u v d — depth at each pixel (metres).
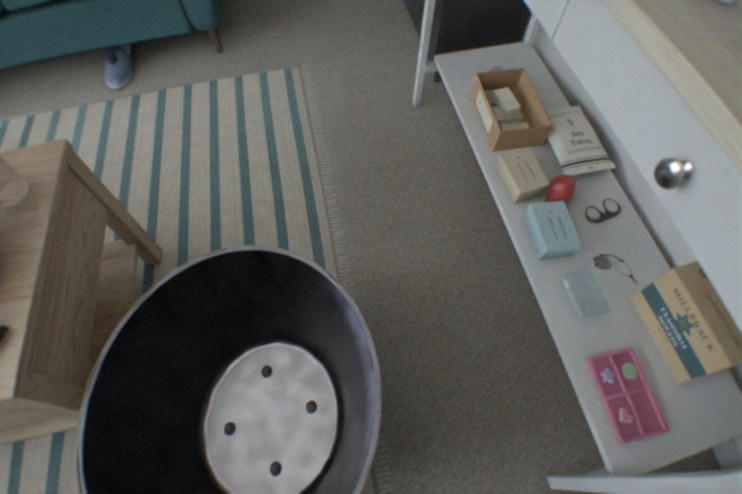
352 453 0.717
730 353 0.690
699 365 0.749
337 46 1.627
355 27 1.689
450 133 1.394
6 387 0.553
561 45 0.579
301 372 0.988
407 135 1.390
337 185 1.286
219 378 0.977
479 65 1.290
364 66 1.566
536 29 1.290
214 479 0.873
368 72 1.549
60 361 0.673
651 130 0.450
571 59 0.564
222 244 1.181
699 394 0.800
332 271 1.138
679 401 0.795
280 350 1.014
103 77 1.547
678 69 0.392
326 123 1.418
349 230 1.206
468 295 1.105
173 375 0.846
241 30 1.684
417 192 1.273
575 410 0.960
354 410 0.801
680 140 0.416
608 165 1.057
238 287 0.860
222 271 0.813
